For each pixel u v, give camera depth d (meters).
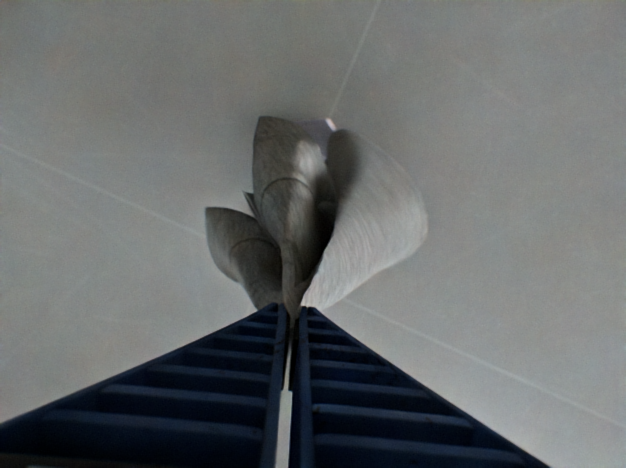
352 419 0.080
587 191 0.428
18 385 0.519
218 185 0.466
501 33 0.420
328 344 0.106
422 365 0.465
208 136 0.461
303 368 0.093
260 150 0.226
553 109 0.423
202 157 0.465
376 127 0.442
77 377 0.509
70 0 0.461
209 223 0.269
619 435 0.451
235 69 0.451
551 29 0.415
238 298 0.478
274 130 0.236
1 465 0.059
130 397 0.078
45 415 0.070
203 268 0.478
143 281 0.487
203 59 0.453
